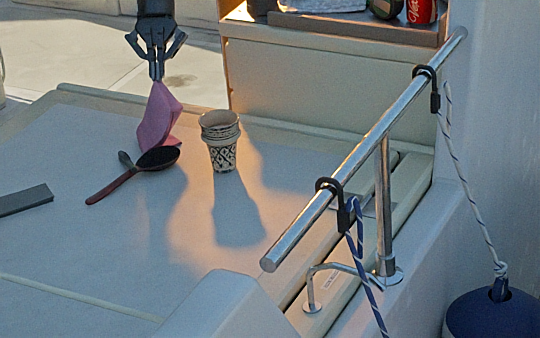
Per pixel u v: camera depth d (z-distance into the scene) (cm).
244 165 214.4
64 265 190.3
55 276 187.7
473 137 203.2
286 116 231.0
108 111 239.5
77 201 208.1
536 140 250.4
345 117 223.9
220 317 125.2
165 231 196.7
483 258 225.8
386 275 181.0
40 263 191.4
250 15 227.3
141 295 181.0
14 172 219.7
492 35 202.6
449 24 198.0
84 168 218.7
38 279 187.3
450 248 202.5
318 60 220.1
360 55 215.0
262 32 223.2
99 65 419.2
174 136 225.9
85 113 239.4
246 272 184.0
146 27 214.2
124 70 413.4
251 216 198.5
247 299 129.4
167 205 204.2
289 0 228.5
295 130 226.2
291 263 185.3
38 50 436.5
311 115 227.8
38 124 236.8
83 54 429.3
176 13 443.1
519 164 239.6
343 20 213.6
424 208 199.8
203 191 207.4
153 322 174.5
